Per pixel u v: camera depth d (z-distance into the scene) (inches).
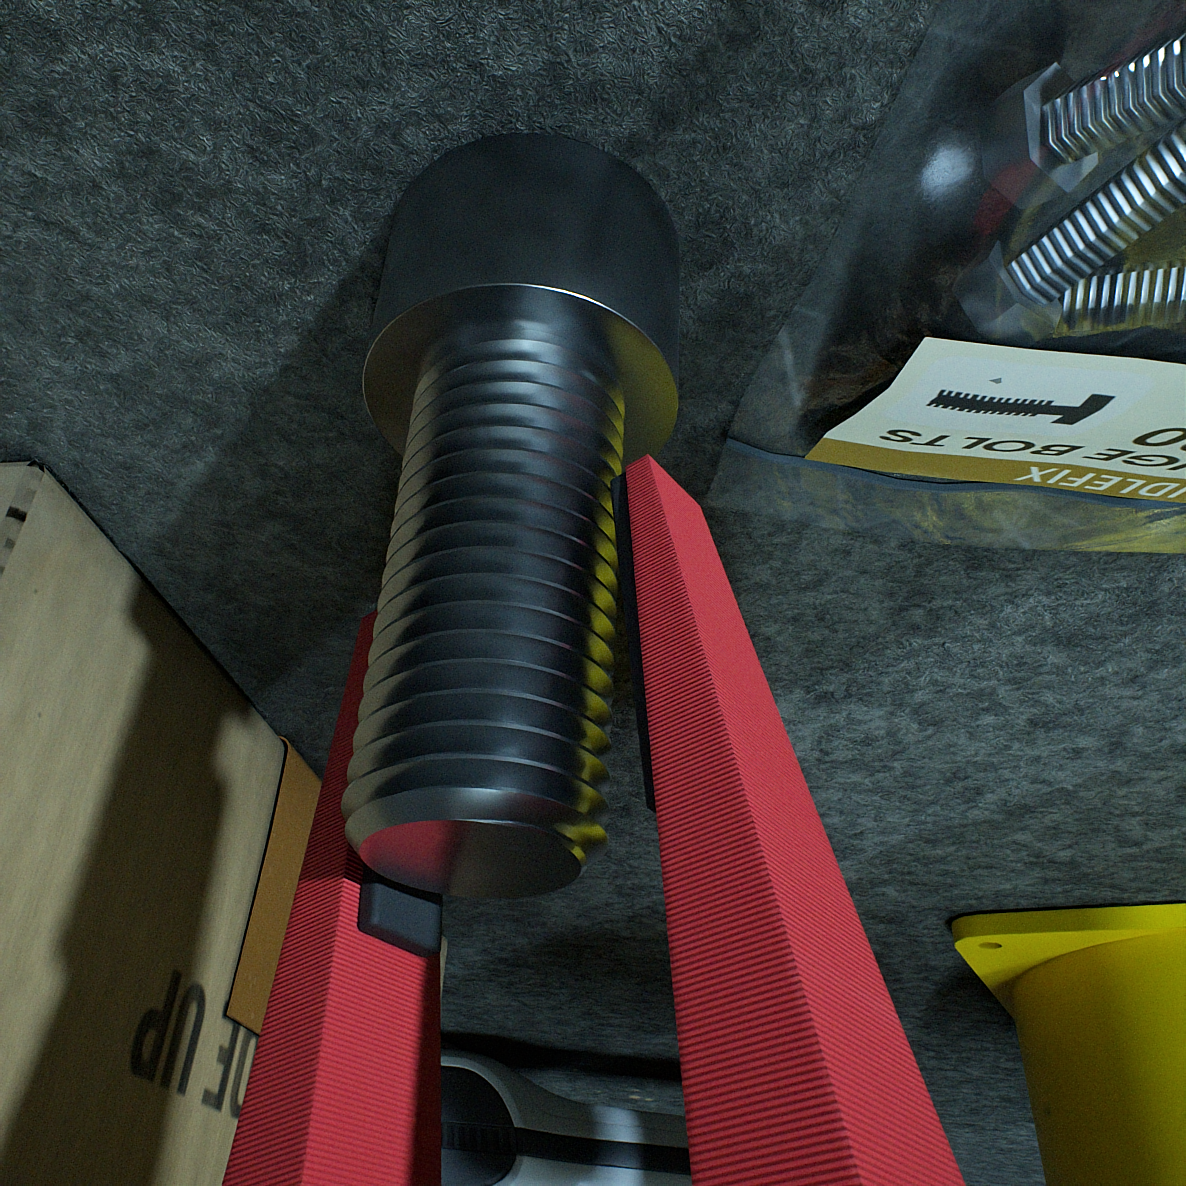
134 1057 6.60
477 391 3.81
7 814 5.59
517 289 3.77
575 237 3.93
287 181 4.45
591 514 3.71
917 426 4.65
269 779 8.42
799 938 2.50
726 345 5.01
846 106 4.05
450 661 3.20
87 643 6.25
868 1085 2.37
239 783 7.94
